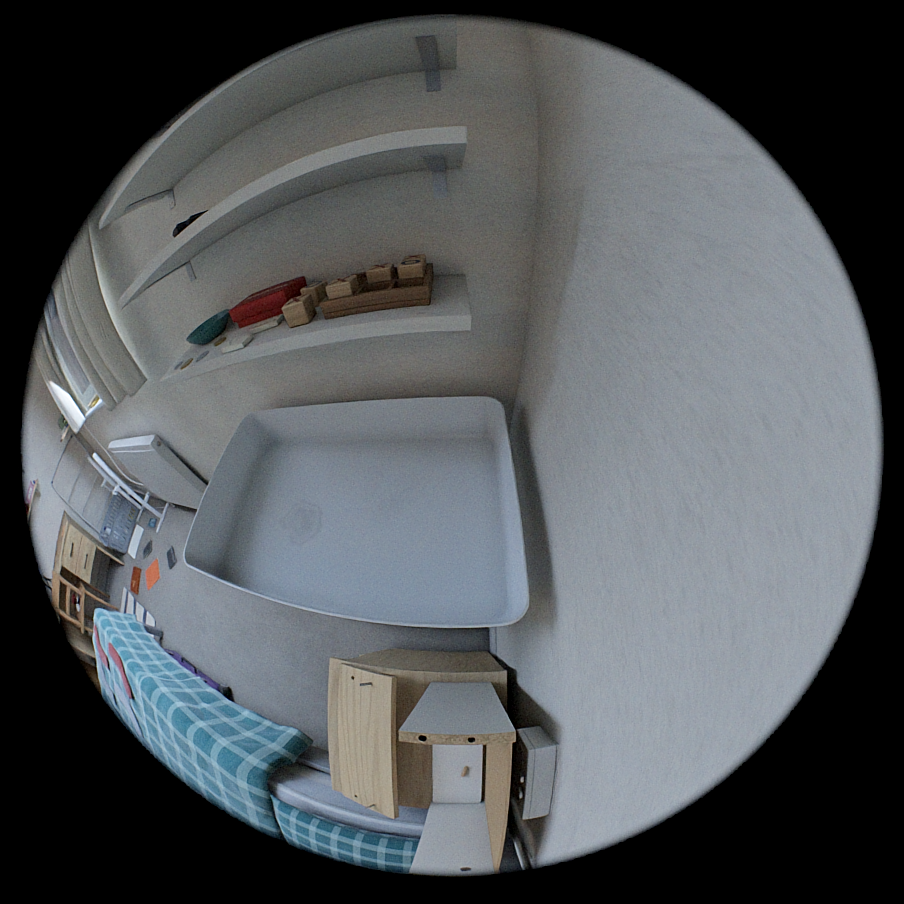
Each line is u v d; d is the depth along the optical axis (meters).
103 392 0.233
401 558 0.386
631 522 0.143
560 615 0.247
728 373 0.064
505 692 0.367
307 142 0.142
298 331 0.244
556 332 0.269
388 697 0.320
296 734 0.341
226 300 0.316
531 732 0.195
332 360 0.451
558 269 0.232
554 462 0.304
